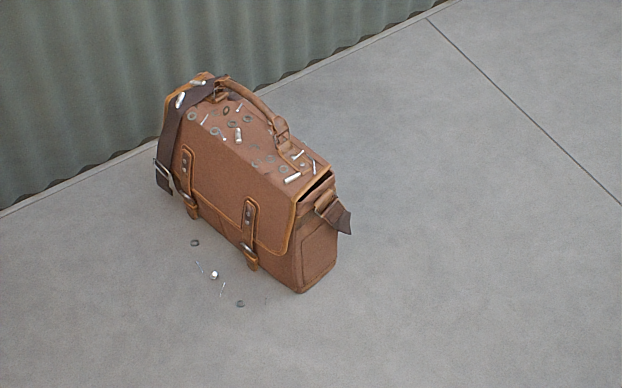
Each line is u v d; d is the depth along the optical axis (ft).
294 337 7.055
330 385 6.829
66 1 6.805
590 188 7.778
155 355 6.999
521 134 8.120
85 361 6.987
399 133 8.157
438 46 8.740
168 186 7.461
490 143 8.071
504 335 7.029
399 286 7.285
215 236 7.588
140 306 7.237
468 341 7.006
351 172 7.927
